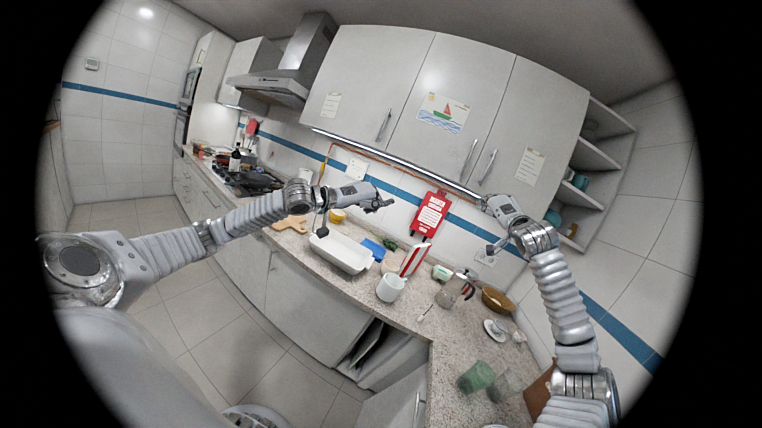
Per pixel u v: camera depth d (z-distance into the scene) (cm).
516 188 54.2
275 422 35.4
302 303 70.9
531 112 47.2
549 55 46.6
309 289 67.1
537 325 51.3
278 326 85.4
